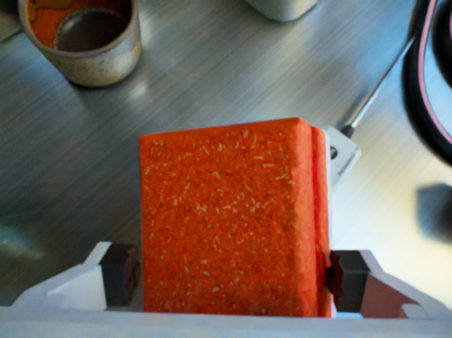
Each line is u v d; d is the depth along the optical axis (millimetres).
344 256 126
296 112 286
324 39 305
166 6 300
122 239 251
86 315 84
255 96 287
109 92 277
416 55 296
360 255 126
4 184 253
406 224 271
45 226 249
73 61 227
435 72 307
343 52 303
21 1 227
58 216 251
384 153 284
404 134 290
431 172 284
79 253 247
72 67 235
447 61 306
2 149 259
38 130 265
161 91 281
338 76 297
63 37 270
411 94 294
